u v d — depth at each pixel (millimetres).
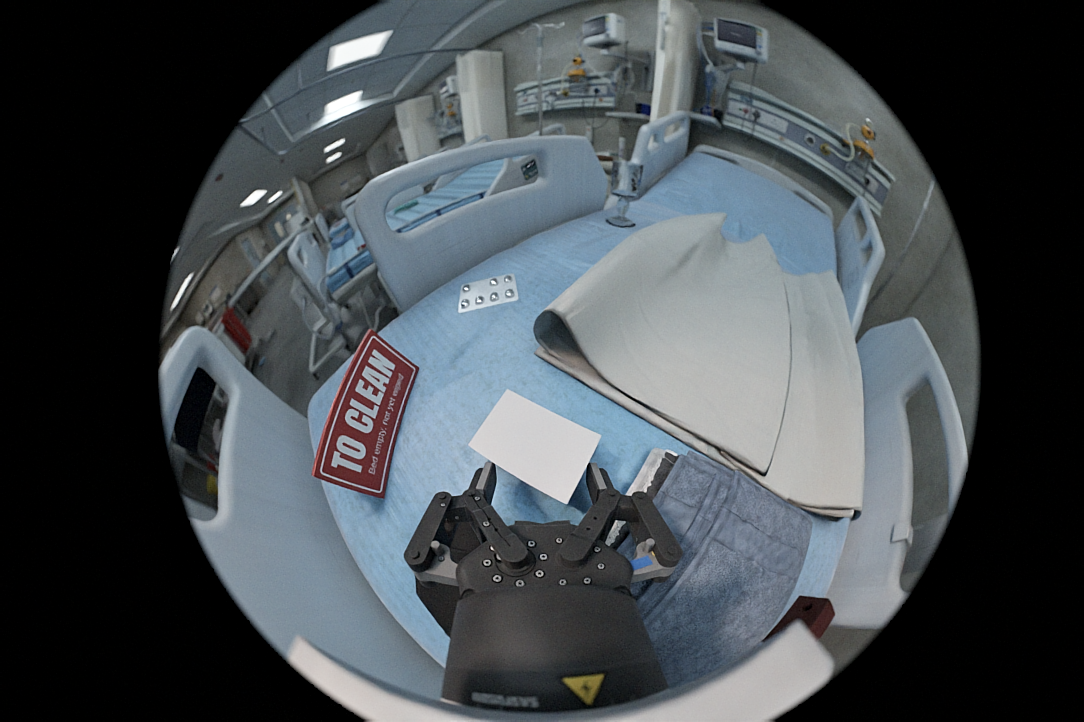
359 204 195
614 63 636
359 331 1291
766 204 580
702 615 83
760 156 677
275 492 88
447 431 219
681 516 145
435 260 372
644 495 128
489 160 315
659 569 79
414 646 83
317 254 815
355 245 868
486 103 1174
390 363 218
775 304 295
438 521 94
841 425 157
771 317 286
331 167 3154
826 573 80
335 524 161
